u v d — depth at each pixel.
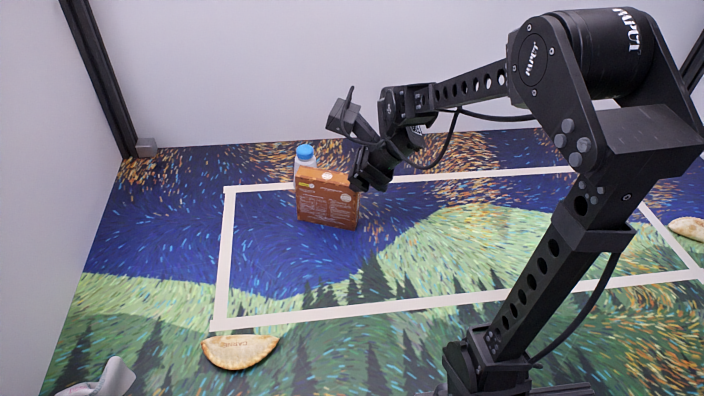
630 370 0.763
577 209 0.373
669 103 0.315
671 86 0.312
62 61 0.859
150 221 0.980
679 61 1.179
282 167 1.122
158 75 1.028
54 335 0.765
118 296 0.842
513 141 1.225
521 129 1.267
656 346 0.796
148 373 0.738
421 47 1.061
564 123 0.308
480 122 1.238
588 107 0.293
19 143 0.704
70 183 0.857
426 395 0.697
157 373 0.738
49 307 0.756
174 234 0.955
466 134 1.243
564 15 0.318
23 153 0.713
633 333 0.813
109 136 1.057
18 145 0.701
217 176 1.092
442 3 0.994
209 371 0.743
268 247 0.936
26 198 0.713
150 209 1.006
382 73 1.096
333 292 0.860
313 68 1.064
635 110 0.312
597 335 0.808
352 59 1.060
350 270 0.899
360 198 1.049
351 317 0.822
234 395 0.716
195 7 0.935
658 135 0.294
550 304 0.431
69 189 0.851
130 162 1.121
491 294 0.866
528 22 0.338
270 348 0.757
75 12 0.885
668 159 0.295
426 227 0.988
